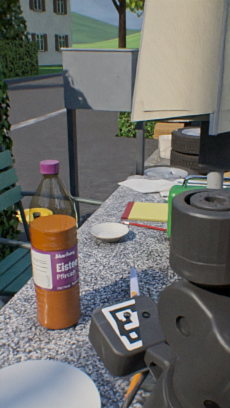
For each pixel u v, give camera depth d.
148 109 0.848
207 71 0.747
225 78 0.742
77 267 0.810
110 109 2.434
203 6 0.733
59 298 0.797
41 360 0.688
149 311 0.321
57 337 0.805
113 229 1.258
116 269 1.055
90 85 2.414
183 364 0.235
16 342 0.790
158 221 1.349
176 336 0.238
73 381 0.658
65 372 0.672
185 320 0.233
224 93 0.748
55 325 0.816
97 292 0.955
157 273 1.039
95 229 1.238
